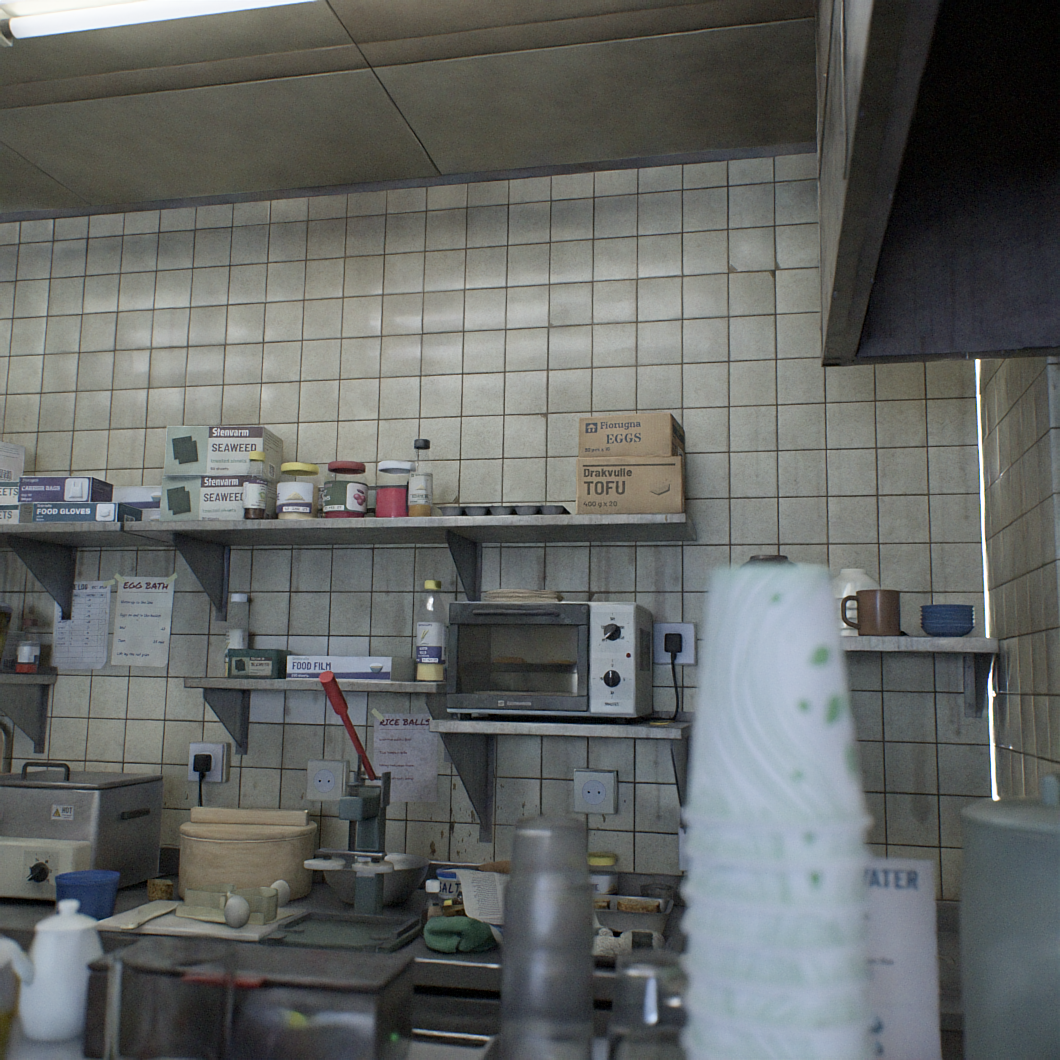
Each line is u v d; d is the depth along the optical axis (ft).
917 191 5.714
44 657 8.682
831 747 1.492
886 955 2.533
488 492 8.041
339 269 8.566
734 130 7.549
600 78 6.933
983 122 5.684
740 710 1.509
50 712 8.605
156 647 8.458
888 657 7.261
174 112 7.456
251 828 7.302
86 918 2.927
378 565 8.157
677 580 7.644
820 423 7.570
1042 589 5.651
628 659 6.563
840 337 5.231
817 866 1.439
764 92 7.060
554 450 7.974
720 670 1.547
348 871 6.972
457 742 7.011
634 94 7.113
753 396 7.701
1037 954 2.150
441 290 8.350
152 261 8.957
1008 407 6.401
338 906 7.069
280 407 8.517
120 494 8.402
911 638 6.531
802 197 7.816
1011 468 6.340
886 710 7.219
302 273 8.633
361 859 6.553
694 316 7.874
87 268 9.092
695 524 7.638
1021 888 2.191
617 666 6.572
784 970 1.430
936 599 7.244
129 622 8.539
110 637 8.575
